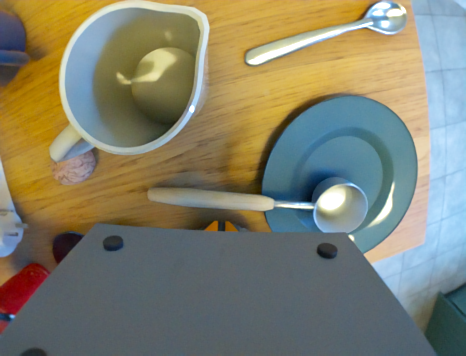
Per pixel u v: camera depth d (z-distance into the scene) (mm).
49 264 246
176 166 211
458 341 1191
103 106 139
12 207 219
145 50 167
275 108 196
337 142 200
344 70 186
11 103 188
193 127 201
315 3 168
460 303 1295
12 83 182
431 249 1342
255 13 172
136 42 144
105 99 143
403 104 193
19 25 157
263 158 209
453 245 1344
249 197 191
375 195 216
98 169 211
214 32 177
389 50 179
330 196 213
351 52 181
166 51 177
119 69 156
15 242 202
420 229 235
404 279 1412
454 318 1270
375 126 188
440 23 910
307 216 219
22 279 211
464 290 1448
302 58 183
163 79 184
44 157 206
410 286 1438
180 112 192
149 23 117
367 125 188
